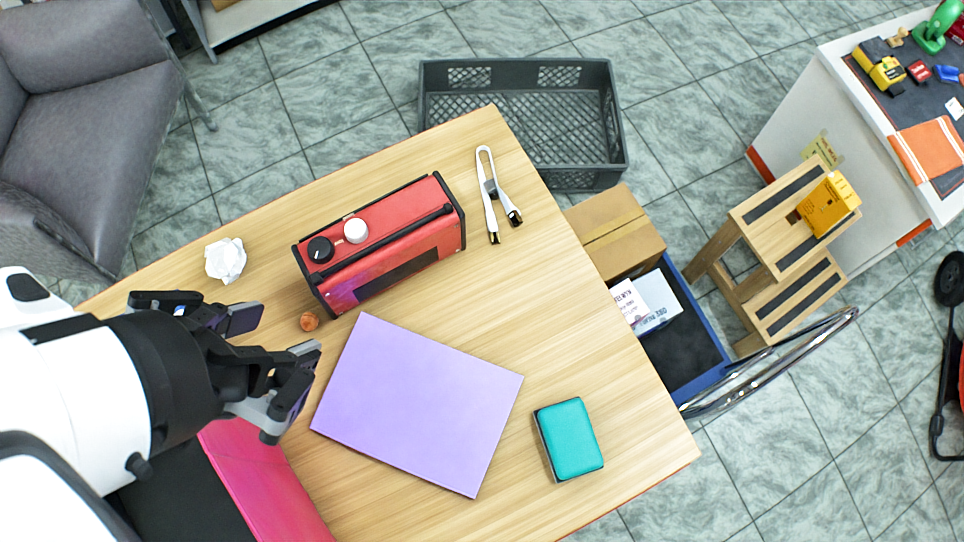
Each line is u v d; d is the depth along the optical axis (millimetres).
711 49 2143
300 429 770
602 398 797
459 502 747
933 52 1423
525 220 877
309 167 1918
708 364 1574
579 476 753
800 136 1669
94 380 215
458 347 815
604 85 1954
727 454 1657
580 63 1898
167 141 1944
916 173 1279
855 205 1252
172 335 281
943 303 1759
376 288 799
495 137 921
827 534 1571
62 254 1221
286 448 761
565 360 813
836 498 1609
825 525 1581
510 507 747
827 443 1668
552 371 808
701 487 1625
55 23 1282
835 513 1593
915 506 1591
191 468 734
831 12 2276
